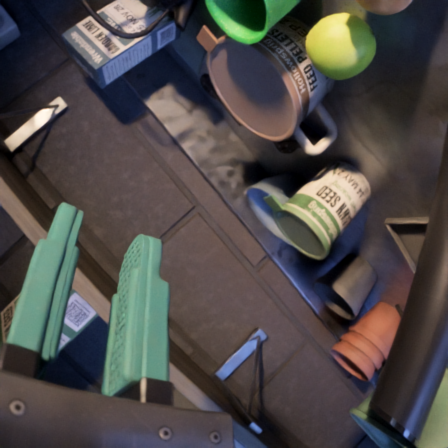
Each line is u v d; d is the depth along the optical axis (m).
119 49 0.503
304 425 0.792
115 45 0.504
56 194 0.625
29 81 0.598
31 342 0.095
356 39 0.285
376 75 0.347
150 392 0.108
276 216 0.521
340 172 0.491
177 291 0.695
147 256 0.150
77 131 0.631
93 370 0.639
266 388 0.757
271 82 0.363
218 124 0.695
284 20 0.367
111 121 0.652
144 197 0.673
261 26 0.315
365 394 0.853
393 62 0.317
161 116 0.659
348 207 0.478
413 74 0.308
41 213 0.467
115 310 0.148
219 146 0.696
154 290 0.139
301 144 0.432
